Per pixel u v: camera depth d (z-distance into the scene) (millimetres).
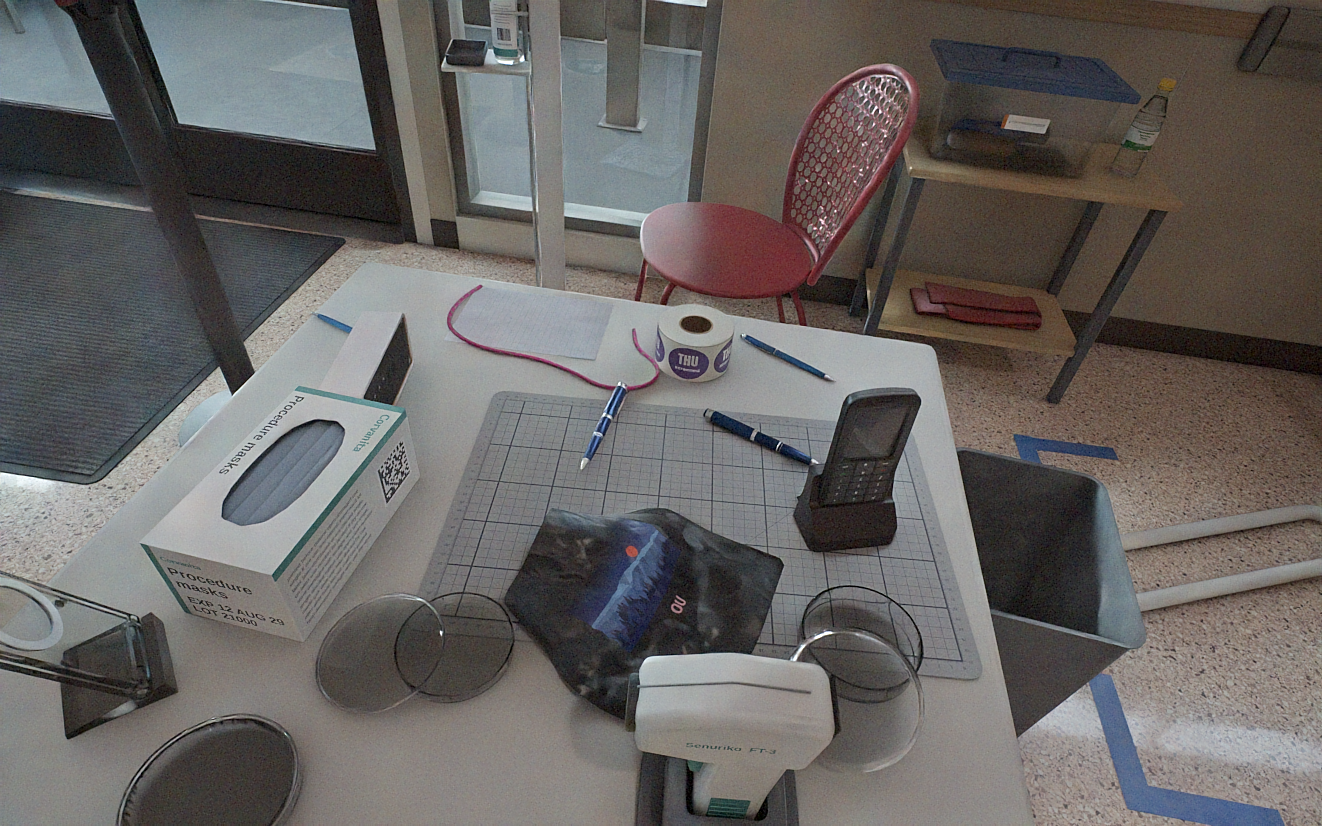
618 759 499
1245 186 1986
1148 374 2243
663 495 684
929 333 2004
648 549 579
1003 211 2128
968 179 1697
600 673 522
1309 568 1637
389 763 485
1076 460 1910
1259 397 2196
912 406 581
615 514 632
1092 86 1586
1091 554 1246
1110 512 1232
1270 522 1756
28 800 451
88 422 1718
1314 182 1954
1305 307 2183
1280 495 1870
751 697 364
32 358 1874
